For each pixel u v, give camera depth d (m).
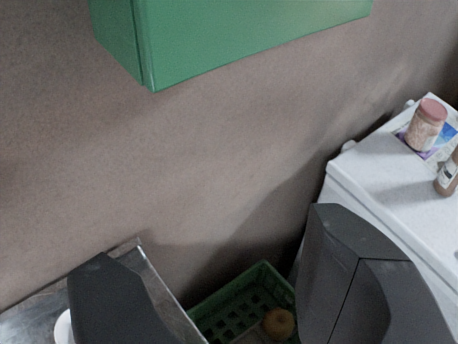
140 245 0.619
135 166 0.541
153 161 0.560
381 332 0.090
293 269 1.274
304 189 1.055
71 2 0.320
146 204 0.620
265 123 0.692
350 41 0.692
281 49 0.577
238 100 0.595
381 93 0.975
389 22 0.744
